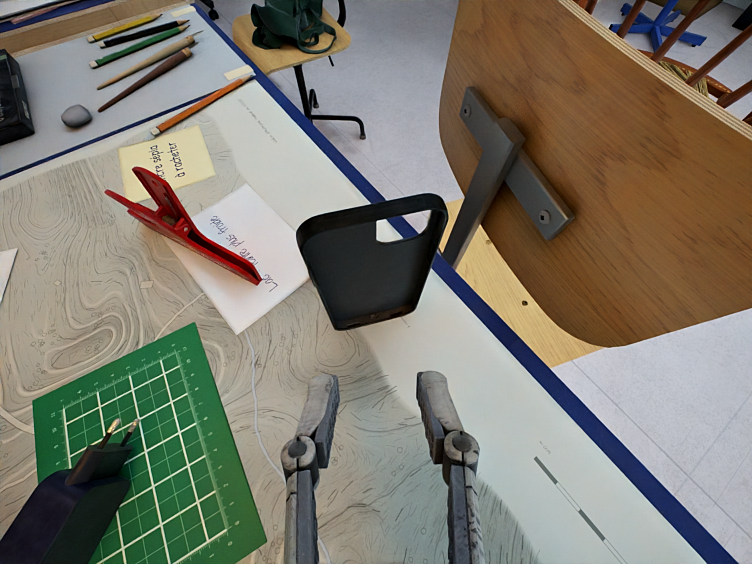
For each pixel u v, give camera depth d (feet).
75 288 0.926
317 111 5.125
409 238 0.551
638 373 3.205
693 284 0.572
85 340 0.854
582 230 0.734
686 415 3.023
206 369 0.809
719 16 6.465
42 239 1.006
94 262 0.966
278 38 3.317
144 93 1.347
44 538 0.544
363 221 0.421
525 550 0.647
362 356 0.831
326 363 0.823
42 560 0.533
